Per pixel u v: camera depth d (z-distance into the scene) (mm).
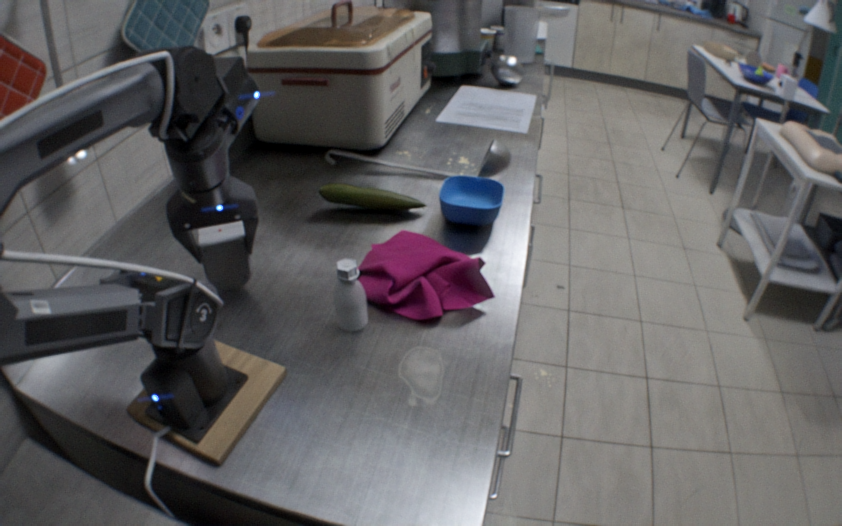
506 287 676
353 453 471
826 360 1653
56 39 486
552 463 1395
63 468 403
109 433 461
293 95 929
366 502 428
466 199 842
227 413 486
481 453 474
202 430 466
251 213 534
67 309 282
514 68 1335
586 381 1648
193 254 579
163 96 341
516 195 873
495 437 489
